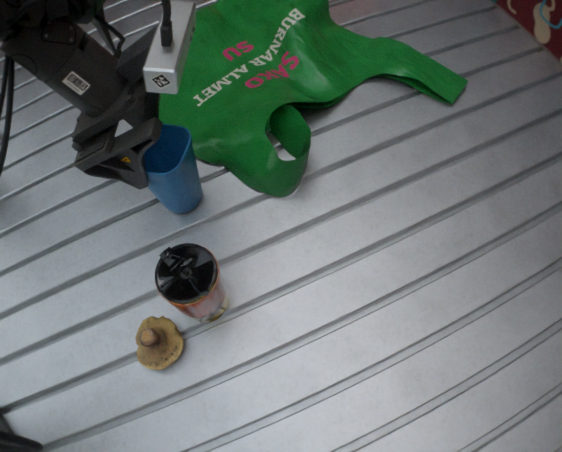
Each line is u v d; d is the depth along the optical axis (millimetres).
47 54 315
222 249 509
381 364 446
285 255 498
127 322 480
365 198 527
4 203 574
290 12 618
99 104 364
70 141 610
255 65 628
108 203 553
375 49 617
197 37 669
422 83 589
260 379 440
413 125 562
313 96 578
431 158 537
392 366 433
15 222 557
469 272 468
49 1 275
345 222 509
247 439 414
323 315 463
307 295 475
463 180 519
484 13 659
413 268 477
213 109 588
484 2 673
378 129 564
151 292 495
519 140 538
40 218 555
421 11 668
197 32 673
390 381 426
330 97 576
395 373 429
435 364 428
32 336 481
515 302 447
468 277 465
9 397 449
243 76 615
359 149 553
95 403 441
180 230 527
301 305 471
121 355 463
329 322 460
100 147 382
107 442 422
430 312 453
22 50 305
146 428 426
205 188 548
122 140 378
